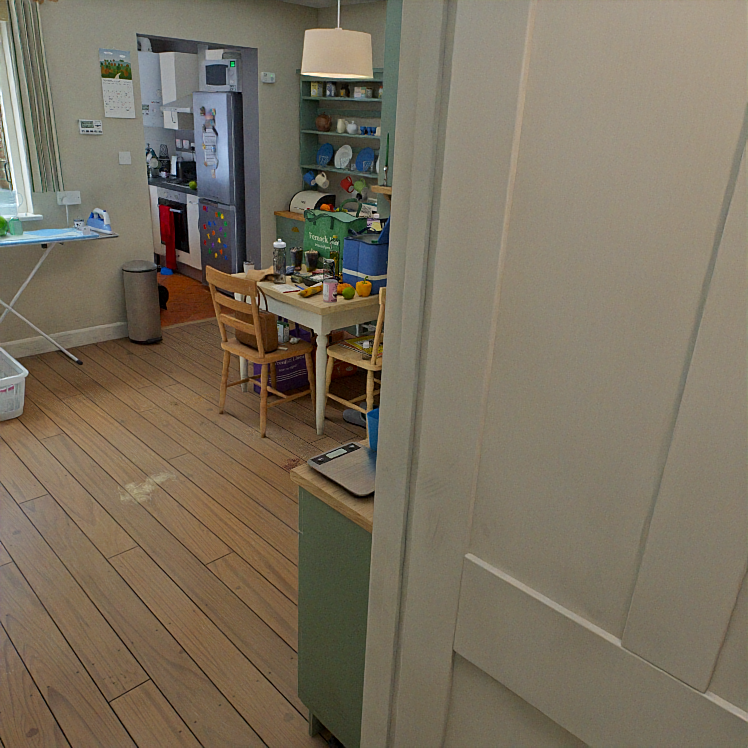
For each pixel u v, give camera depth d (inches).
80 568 97.40
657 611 30.80
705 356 26.50
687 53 24.74
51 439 133.70
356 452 64.64
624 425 30.18
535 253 31.27
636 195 27.31
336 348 141.56
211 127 219.70
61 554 100.18
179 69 254.51
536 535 35.31
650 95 26.00
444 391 36.90
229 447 134.25
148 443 134.14
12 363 145.49
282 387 160.93
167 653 83.16
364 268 138.64
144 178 184.29
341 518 58.74
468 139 31.87
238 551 102.96
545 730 38.29
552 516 34.26
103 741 71.31
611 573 32.57
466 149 32.08
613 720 34.12
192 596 93.03
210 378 167.72
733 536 27.45
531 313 32.22
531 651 37.00
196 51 260.95
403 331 39.68
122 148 177.56
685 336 27.29
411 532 44.22
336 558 60.84
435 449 38.50
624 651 32.62
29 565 97.47
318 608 65.31
